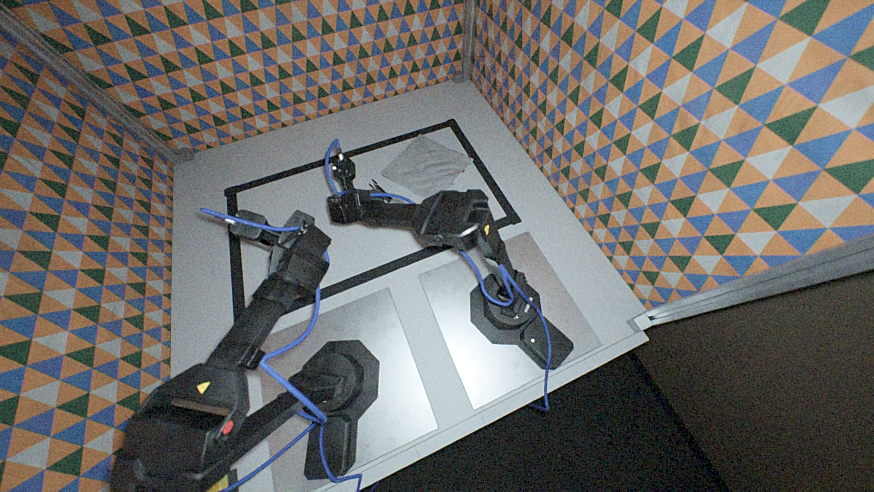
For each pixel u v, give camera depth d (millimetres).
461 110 1147
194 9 743
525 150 1041
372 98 1165
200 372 304
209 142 1049
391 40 1006
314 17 862
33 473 426
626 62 573
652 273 708
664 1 473
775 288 446
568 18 661
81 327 563
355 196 535
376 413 654
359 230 896
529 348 698
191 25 766
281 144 1074
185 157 1025
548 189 960
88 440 506
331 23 892
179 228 909
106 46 733
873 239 334
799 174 399
